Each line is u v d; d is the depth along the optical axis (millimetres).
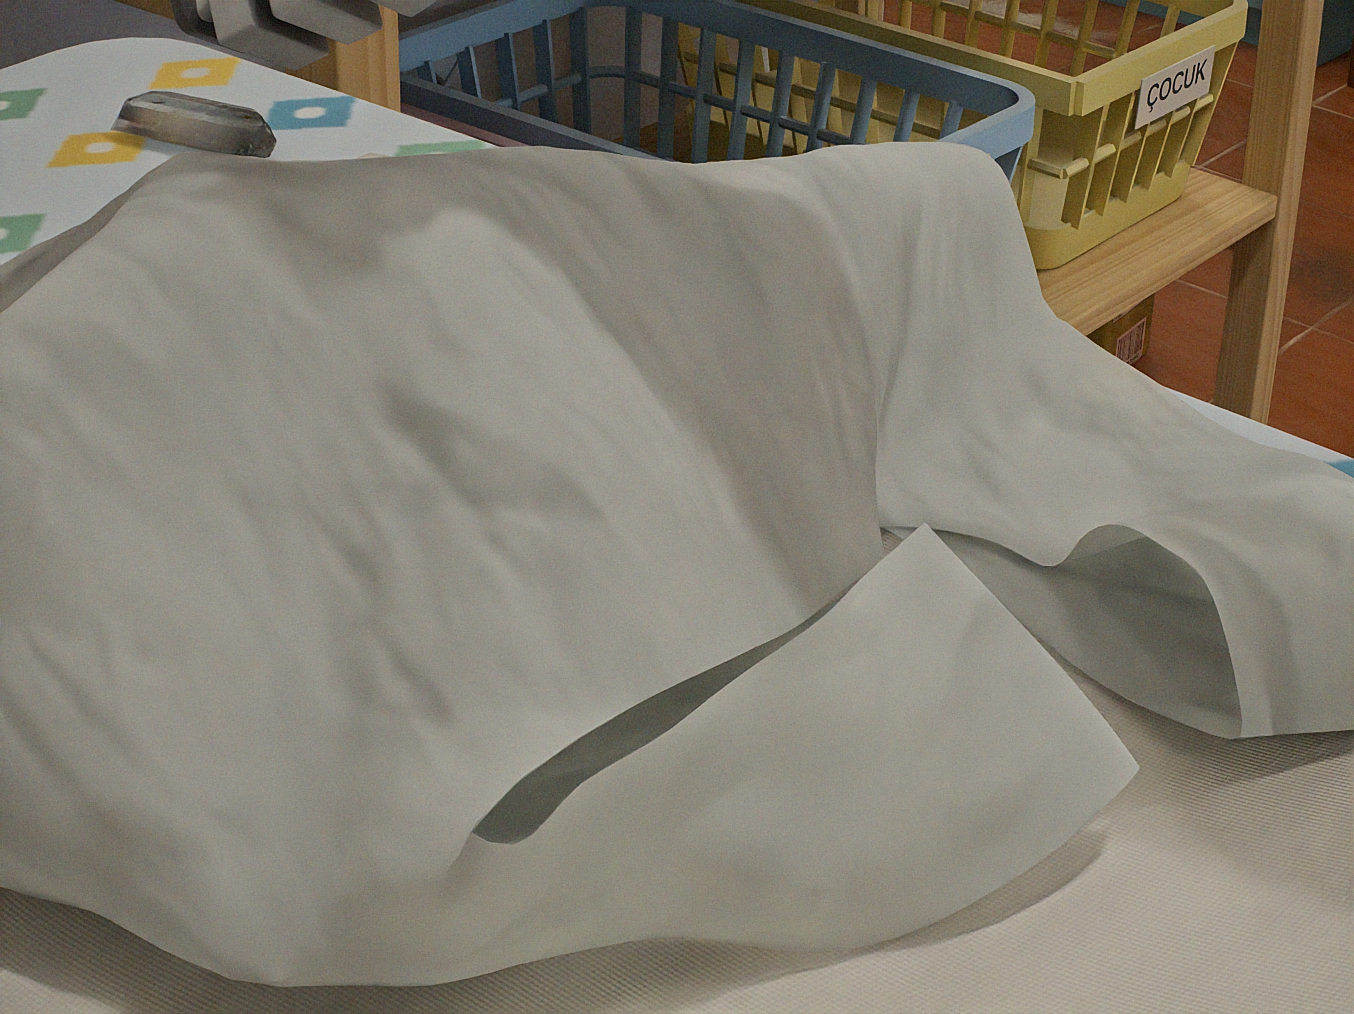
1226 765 370
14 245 536
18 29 1288
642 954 329
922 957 330
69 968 322
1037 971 327
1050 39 1693
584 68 1588
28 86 628
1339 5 3322
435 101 1380
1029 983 325
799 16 1536
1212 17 1540
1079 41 1672
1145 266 1544
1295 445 464
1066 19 3466
